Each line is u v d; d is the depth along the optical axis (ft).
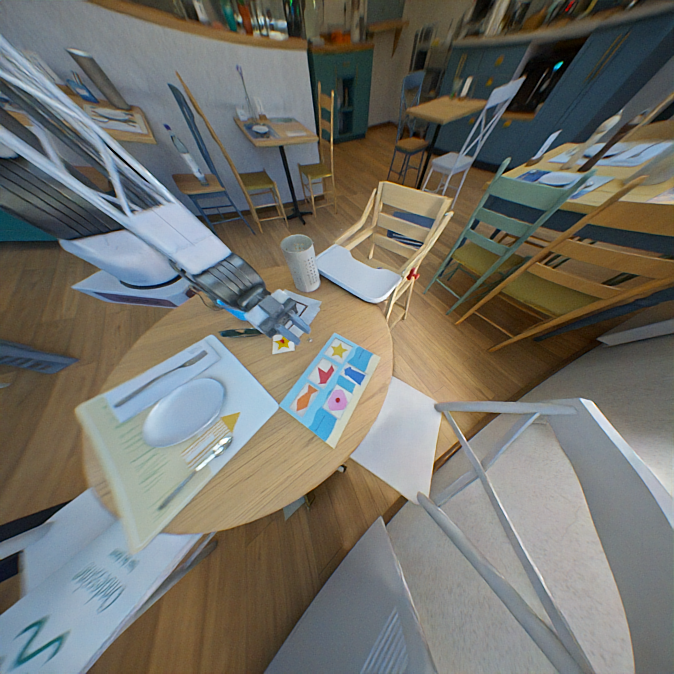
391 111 16.057
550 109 8.798
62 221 1.925
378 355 1.789
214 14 10.501
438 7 12.413
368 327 1.987
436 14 12.530
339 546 2.747
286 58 6.439
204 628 2.540
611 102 8.195
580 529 1.569
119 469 1.325
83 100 5.345
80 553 1.685
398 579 1.643
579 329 4.892
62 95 0.766
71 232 1.989
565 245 2.857
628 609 0.967
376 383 1.627
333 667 1.574
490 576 1.196
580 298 3.494
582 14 8.336
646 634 0.930
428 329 4.877
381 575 1.776
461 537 1.382
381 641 1.445
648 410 2.268
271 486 1.242
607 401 2.607
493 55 9.663
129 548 1.154
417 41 12.057
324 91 12.187
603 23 7.811
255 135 5.669
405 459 2.066
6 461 3.469
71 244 2.120
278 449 1.347
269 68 6.376
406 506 2.761
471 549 1.310
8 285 5.403
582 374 3.498
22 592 2.820
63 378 4.126
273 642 2.472
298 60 6.568
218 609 2.581
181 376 1.626
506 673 1.295
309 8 11.099
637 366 3.087
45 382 4.093
